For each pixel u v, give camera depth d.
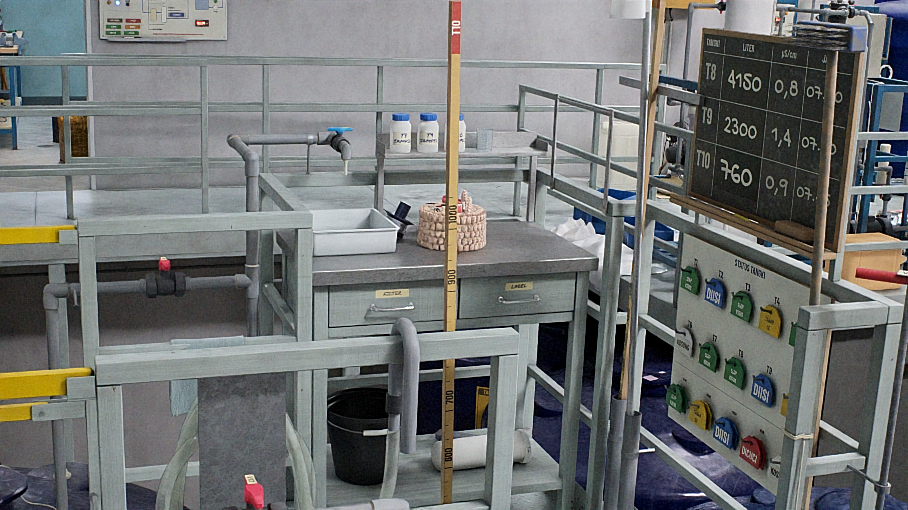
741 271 2.808
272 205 3.494
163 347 2.929
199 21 8.324
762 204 2.712
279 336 3.042
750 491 5.680
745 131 2.764
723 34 2.836
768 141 2.677
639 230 3.097
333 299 3.129
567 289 3.363
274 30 8.552
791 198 2.603
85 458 8.850
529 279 3.314
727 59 2.823
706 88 2.921
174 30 8.290
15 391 1.796
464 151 3.579
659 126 6.088
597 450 3.440
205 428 1.944
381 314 3.187
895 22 9.308
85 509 3.665
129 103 7.355
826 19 6.794
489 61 7.783
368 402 3.585
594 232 7.454
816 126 2.505
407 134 3.487
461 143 3.551
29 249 6.966
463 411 7.487
